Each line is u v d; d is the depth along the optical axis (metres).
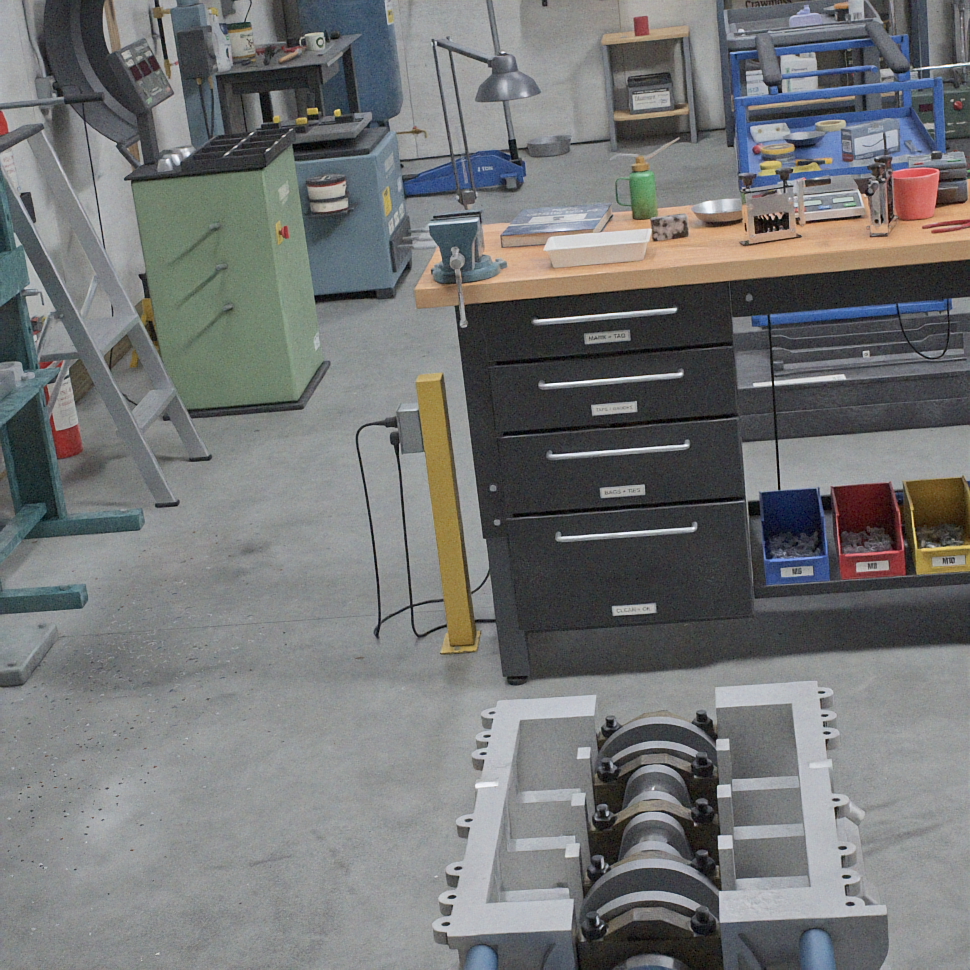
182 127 9.214
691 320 4.350
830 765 1.953
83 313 6.524
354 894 3.855
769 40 7.350
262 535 5.861
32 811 4.345
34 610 5.478
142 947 3.760
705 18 11.347
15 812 4.349
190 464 6.601
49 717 4.805
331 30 10.917
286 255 7.071
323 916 3.791
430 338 7.802
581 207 4.821
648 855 1.852
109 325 6.373
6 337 5.919
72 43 7.612
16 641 5.168
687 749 2.051
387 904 3.805
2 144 5.966
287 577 5.512
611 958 1.761
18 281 5.797
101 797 4.370
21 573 5.788
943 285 4.284
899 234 4.307
